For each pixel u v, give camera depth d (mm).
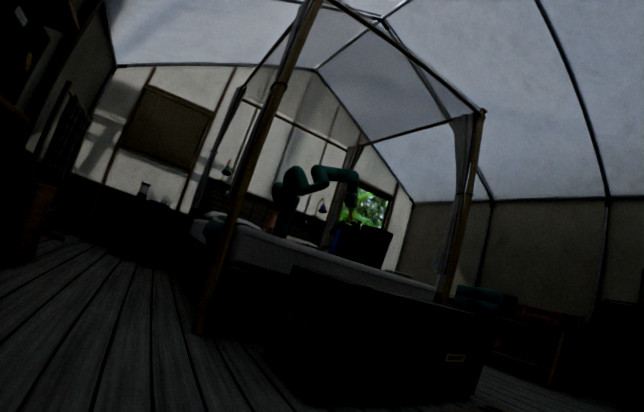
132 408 618
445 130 3396
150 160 3097
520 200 3262
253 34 2868
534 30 1951
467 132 2459
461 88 2839
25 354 594
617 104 1848
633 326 1606
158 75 3091
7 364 516
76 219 2722
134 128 2906
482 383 1829
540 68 2142
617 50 1586
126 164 2968
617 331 2008
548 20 1784
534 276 2887
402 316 1168
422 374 1237
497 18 2084
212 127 3410
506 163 3118
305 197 3972
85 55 2013
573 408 1479
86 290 1305
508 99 2557
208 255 1690
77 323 926
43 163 1624
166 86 3137
